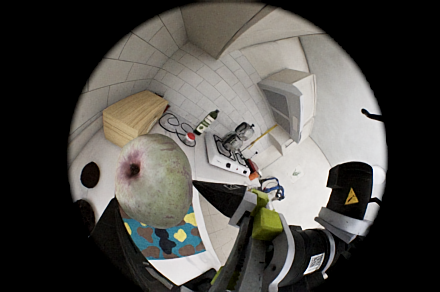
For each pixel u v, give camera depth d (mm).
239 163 753
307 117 533
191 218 224
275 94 404
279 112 586
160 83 259
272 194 1728
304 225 758
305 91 267
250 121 835
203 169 456
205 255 125
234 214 68
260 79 444
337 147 421
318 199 810
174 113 512
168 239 101
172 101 437
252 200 67
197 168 423
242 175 854
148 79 143
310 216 771
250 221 70
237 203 67
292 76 238
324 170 910
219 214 1291
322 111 493
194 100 509
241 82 467
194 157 458
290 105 356
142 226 66
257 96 599
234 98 587
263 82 423
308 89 239
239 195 67
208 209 1207
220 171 581
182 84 360
